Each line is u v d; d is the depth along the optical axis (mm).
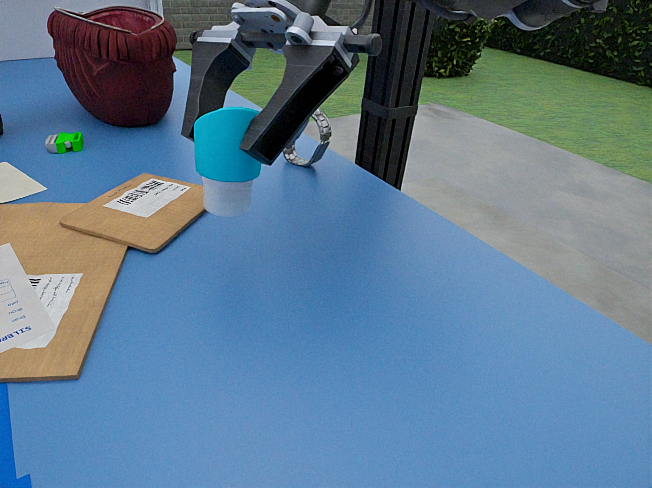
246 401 243
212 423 229
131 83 534
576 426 244
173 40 545
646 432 243
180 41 4768
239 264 349
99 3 928
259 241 379
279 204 438
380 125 637
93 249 344
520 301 337
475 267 372
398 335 296
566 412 252
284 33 292
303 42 266
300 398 247
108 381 246
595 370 281
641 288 1617
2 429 214
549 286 357
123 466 205
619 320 1449
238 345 277
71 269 320
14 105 639
